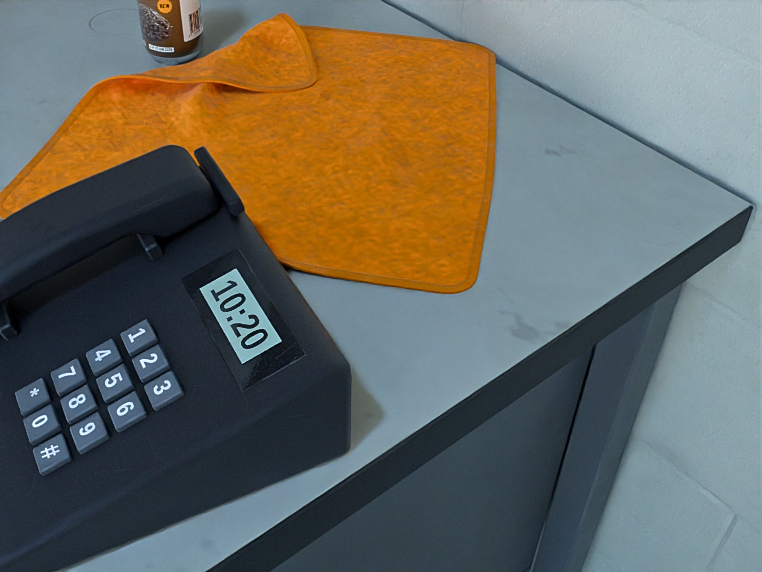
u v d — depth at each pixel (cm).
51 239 47.0
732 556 84.9
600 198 65.5
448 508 75.5
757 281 69.5
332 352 43.4
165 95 73.8
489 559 90.1
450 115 72.8
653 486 89.6
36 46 79.8
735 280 71.1
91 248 48.0
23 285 47.3
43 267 47.2
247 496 45.6
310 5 87.4
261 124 70.9
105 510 40.8
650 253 61.0
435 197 64.6
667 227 63.2
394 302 56.6
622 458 91.5
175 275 48.7
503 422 73.3
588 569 105.3
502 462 78.0
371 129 70.3
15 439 43.9
